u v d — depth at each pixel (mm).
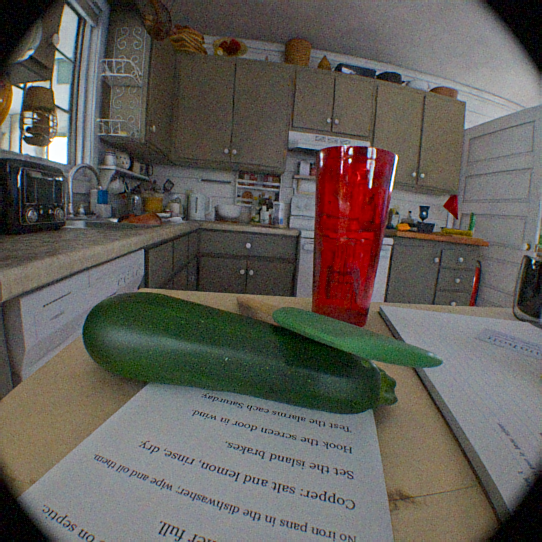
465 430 138
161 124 2038
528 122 2017
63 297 515
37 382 158
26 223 729
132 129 1746
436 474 122
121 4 1580
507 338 271
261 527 96
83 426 132
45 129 847
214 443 134
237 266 2258
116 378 176
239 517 99
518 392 173
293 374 148
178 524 93
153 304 165
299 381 148
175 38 2129
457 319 326
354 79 2415
